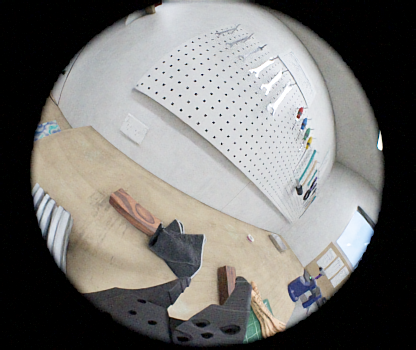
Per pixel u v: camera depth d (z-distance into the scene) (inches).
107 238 3.77
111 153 10.10
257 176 18.43
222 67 9.32
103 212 4.92
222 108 12.26
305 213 42.60
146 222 6.81
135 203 7.39
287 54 7.10
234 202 21.44
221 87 10.85
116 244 4.04
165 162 14.94
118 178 8.78
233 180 18.80
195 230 11.69
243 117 13.26
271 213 28.15
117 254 3.49
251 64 9.17
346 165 22.92
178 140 13.98
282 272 11.83
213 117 12.63
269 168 18.28
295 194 26.06
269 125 14.43
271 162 17.75
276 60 8.31
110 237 4.04
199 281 5.54
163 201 12.07
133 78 8.01
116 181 8.27
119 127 10.87
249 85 11.04
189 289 4.35
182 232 9.83
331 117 17.32
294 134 16.13
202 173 16.95
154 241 6.34
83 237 2.06
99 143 8.83
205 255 8.96
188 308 2.47
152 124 12.16
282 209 27.58
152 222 7.27
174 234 7.67
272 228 35.20
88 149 6.55
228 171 17.75
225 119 13.01
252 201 22.72
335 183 29.97
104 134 10.38
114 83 7.13
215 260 8.99
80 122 7.08
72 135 4.27
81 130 6.09
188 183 17.25
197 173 16.78
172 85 9.64
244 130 14.16
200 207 17.28
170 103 10.74
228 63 9.02
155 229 6.92
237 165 16.50
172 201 13.39
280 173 19.68
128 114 10.23
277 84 11.06
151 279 3.63
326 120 17.41
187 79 9.62
